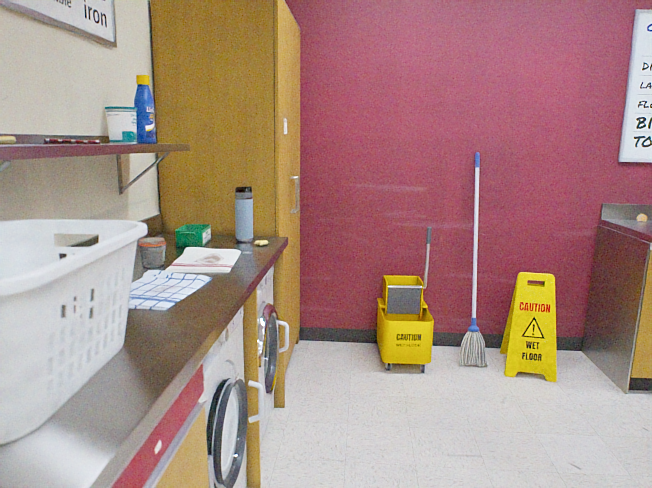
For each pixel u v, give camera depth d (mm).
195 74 2356
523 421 2523
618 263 2925
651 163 3112
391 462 2192
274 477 2085
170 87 2378
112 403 882
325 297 3473
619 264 2913
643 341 2727
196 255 2013
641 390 2842
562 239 3256
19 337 718
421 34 3070
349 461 2197
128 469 835
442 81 3117
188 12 2300
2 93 1388
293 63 2801
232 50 2319
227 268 1810
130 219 2205
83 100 1801
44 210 1597
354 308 3472
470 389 2855
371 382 2932
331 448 2290
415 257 3363
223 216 2488
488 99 3116
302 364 3161
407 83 3137
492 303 3384
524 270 3319
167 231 2528
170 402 961
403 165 3244
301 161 3293
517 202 3232
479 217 3272
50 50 1597
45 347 781
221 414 1499
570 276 3302
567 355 3324
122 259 1039
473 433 2417
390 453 2256
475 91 3113
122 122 1746
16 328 710
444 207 3278
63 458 725
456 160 3210
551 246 3272
